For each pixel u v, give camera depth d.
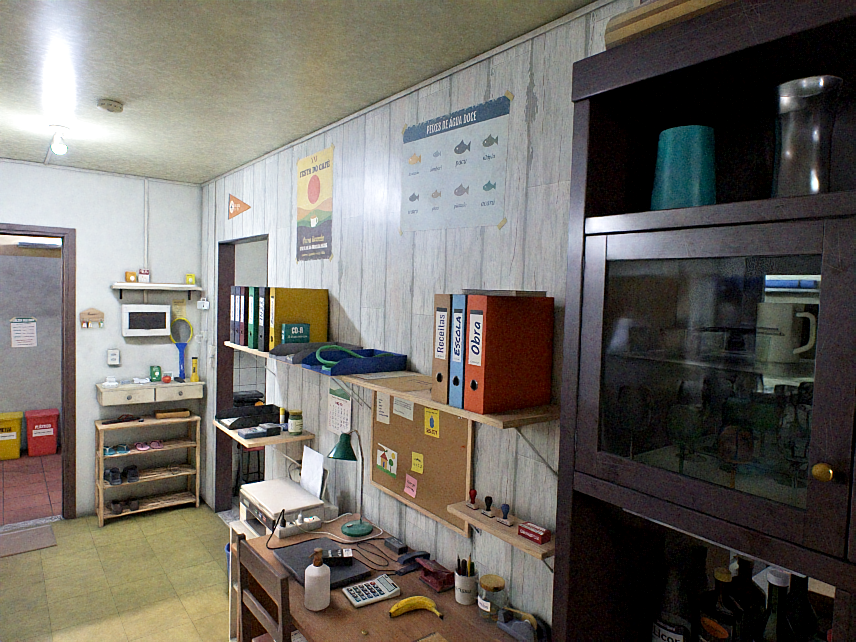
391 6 1.603
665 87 1.040
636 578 1.309
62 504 4.177
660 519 0.992
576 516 1.157
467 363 1.544
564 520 1.159
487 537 1.906
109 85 2.323
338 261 2.736
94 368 4.195
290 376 3.200
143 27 1.783
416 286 2.223
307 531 2.326
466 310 1.556
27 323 5.750
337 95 2.360
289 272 3.202
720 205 0.906
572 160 1.137
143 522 4.130
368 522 2.418
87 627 2.862
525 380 1.596
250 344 2.892
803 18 0.806
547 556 1.563
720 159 1.262
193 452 4.664
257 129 2.913
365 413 2.541
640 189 1.227
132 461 4.388
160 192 4.397
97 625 2.881
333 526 2.407
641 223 1.018
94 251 4.150
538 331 1.618
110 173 4.174
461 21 1.680
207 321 4.484
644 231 1.031
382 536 2.324
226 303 4.296
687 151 1.054
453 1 1.565
